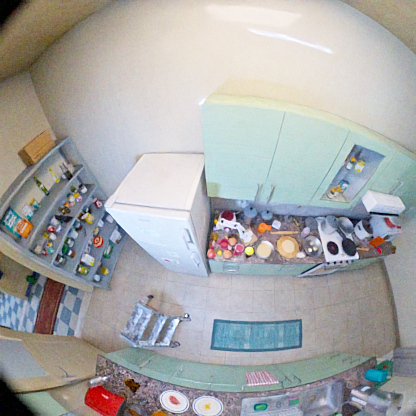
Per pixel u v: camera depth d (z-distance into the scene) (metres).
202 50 0.589
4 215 0.394
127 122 0.956
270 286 1.936
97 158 1.241
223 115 0.632
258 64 0.638
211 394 0.548
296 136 0.671
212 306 1.739
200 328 1.526
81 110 0.804
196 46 0.568
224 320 1.613
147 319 1.014
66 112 0.778
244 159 0.821
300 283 1.944
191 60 0.637
